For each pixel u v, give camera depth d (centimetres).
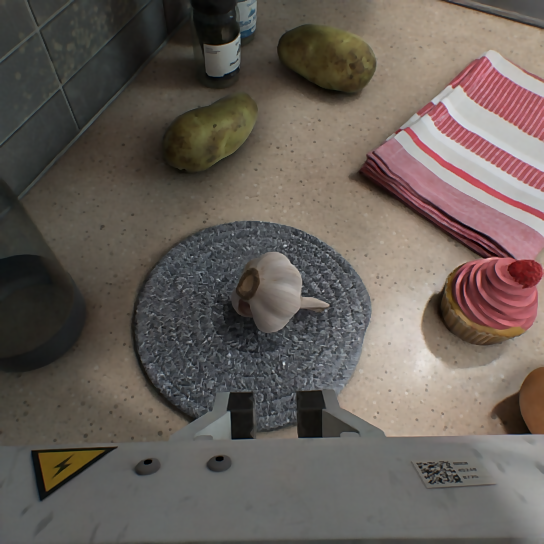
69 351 35.2
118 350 35.4
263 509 10.4
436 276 39.6
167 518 10.3
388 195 43.8
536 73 53.1
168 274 37.9
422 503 10.5
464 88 48.8
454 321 35.8
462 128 47.1
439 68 53.0
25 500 11.0
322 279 38.2
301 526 9.9
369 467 11.7
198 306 36.7
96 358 35.0
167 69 51.3
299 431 17.0
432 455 12.1
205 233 40.0
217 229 40.3
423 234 41.7
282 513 10.3
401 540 9.6
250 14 51.0
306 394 17.5
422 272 39.8
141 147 45.6
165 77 50.7
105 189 42.9
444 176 44.0
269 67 52.1
